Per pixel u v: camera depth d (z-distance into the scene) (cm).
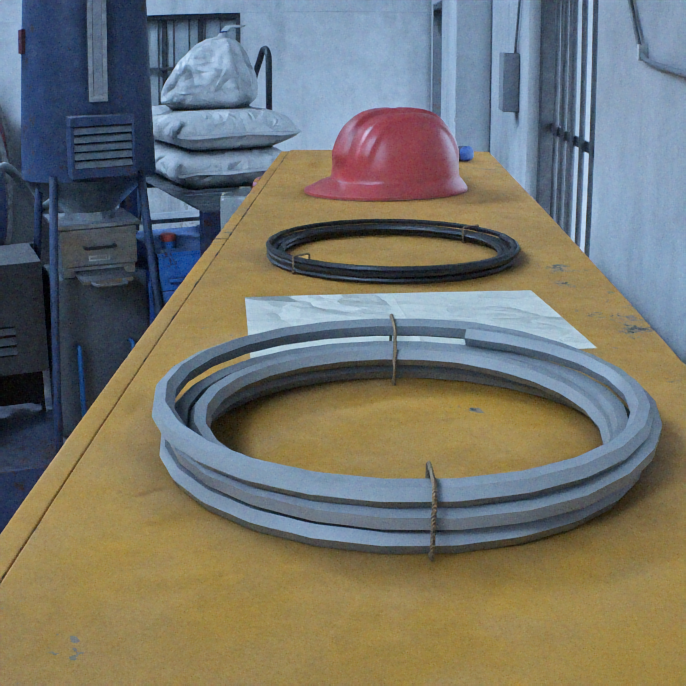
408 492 53.3
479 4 337.6
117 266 342.5
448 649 46.2
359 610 49.6
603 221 176.7
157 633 47.3
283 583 52.1
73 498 61.3
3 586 50.9
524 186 271.0
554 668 44.5
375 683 43.7
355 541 54.8
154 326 98.3
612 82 167.5
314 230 136.1
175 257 341.4
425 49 702.5
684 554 54.3
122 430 72.0
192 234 369.7
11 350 332.1
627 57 156.5
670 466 65.8
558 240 137.5
